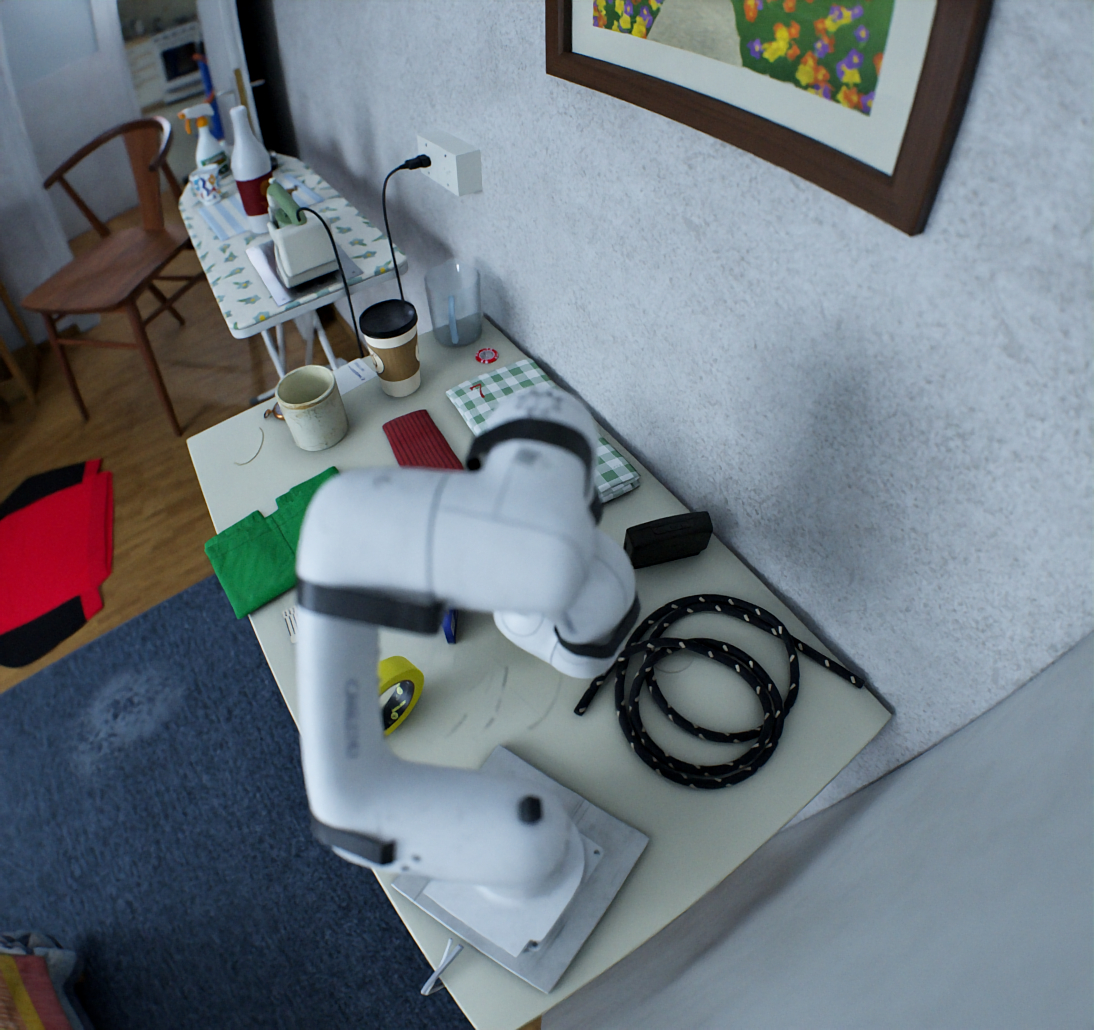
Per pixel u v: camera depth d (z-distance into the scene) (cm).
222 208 130.1
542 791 39.1
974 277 40.5
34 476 185.5
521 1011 49.1
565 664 54.0
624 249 75.4
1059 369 37.6
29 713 131.4
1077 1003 9.7
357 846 34.7
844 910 37.8
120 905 104.8
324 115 147.2
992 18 28.1
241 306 102.0
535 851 35.4
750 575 82.2
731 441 76.0
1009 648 51.7
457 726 68.4
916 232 41.5
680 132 58.0
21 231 193.8
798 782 64.5
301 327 227.9
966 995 15.6
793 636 75.3
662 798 63.7
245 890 112.6
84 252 182.5
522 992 50.4
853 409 57.5
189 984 96.3
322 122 151.2
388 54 100.8
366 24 101.9
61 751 126.4
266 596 76.4
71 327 238.4
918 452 52.9
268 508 87.2
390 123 114.8
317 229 97.8
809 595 76.1
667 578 81.7
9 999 55.5
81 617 151.7
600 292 84.3
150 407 209.4
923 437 51.7
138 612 155.5
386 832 35.2
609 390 94.7
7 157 168.2
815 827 83.6
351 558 32.9
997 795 32.6
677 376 79.1
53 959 78.6
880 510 60.1
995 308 40.2
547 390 40.8
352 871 118.2
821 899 45.3
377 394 103.0
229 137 213.8
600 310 86.5
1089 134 27.3
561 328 97.9
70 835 112.9
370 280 109.0
